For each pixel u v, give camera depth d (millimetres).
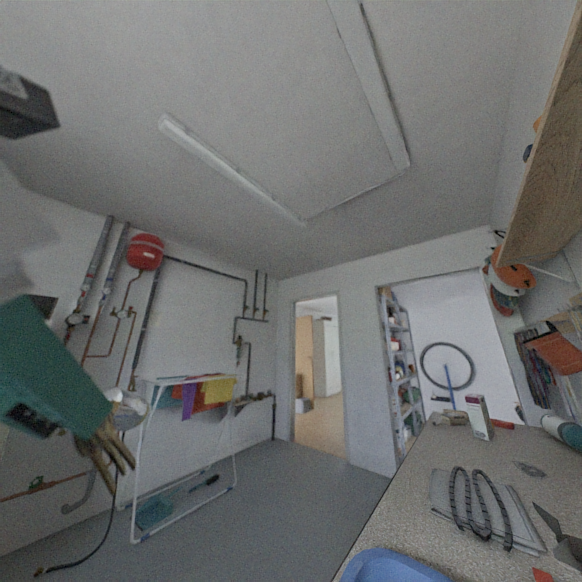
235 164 1404
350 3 696
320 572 1171
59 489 1469
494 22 792
